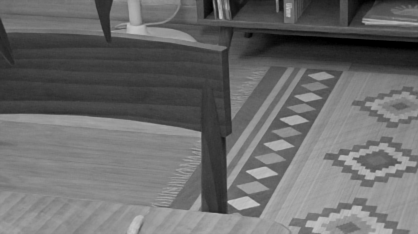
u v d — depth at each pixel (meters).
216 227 1.010
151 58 1.335
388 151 2.659
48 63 1.383
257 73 3.142
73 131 2.851
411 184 2.505
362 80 3.060
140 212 1.042
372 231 2.326
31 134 2.846
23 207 1.061
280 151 2.685
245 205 2.450
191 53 1.305
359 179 2.537
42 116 2.945
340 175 2.559
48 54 1.377
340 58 3.225
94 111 1.403
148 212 1.041
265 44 3.355
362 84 3.034
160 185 2.562
